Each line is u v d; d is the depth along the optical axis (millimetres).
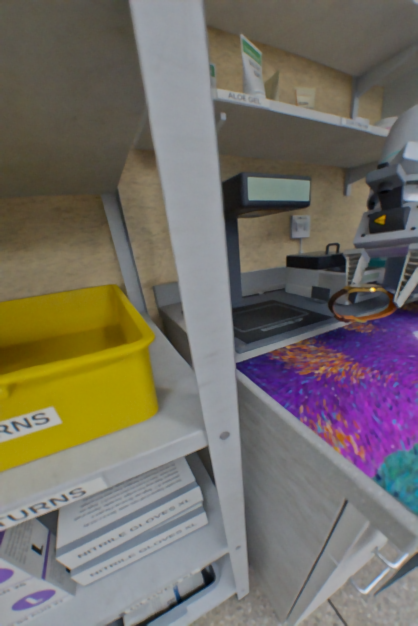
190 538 362
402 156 260
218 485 243
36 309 428
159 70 92
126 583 310
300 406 217
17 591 241
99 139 221
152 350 367
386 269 591
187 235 126
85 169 302
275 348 338
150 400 206
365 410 203
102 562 298
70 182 351
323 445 174
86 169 302
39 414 160
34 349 401
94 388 172
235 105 333
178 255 128
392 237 281
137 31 83
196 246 130
